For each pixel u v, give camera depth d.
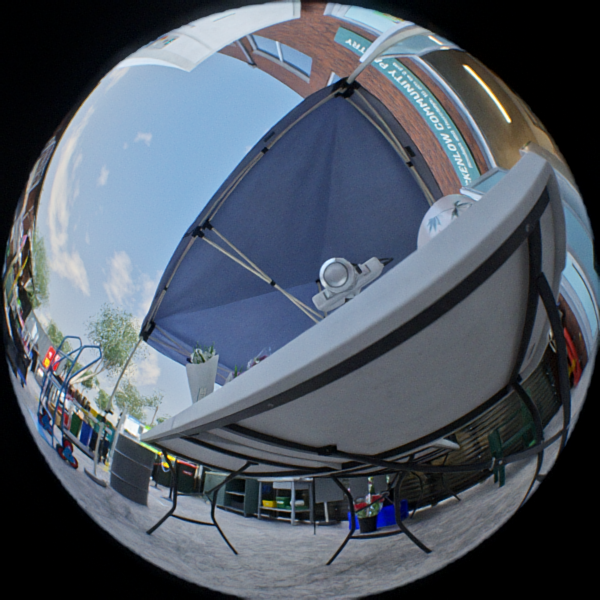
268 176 1.353
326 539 0.893
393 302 0.147
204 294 2.060
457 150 1.493
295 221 1.782
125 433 1.773
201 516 1.246
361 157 1.309
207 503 2.612
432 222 0.252
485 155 1.109
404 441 0.539
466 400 0.377
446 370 0.265
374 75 1.316
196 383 0.974
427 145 2.050
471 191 1.227
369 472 1.154
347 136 1.205
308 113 0.978
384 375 0.256
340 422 0.357
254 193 1.424
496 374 0.316
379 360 0.235
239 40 1.128
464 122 0.951
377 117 0.968
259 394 0.212
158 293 1.628
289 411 0.318
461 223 0.130
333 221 1.914
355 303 0.182
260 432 0.396
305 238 2.010
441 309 0.147
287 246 1.990
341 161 1.388
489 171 1.133
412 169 1.161
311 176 1.467
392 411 0.341
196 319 2.260
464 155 1.442
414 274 0.146
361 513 1.119
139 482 0.837
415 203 1.472
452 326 0.205
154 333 2.037
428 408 0.358
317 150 1.292
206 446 0.504
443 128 1.364
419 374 0.263
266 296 2.542
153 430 0.515
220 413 0.255
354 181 1.502
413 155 1.064
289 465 0.671
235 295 2.297
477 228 0.113
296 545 0.741
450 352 0.236
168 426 0.391
